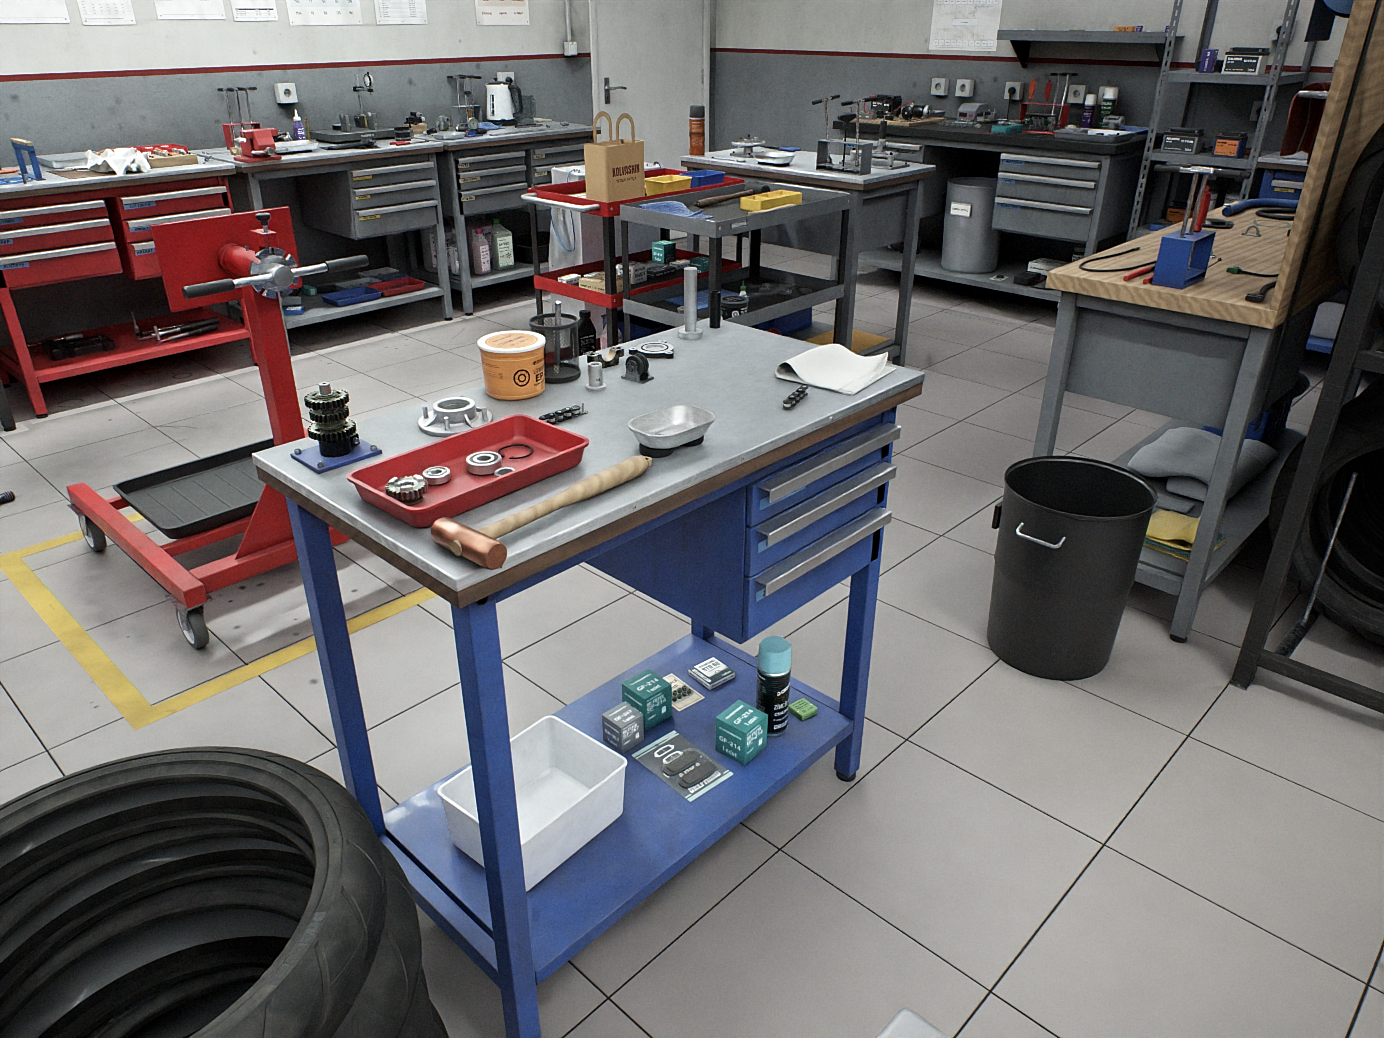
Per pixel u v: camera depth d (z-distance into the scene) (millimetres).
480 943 1530
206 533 2676
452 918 1572
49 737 2216
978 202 5188
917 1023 552
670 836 1720
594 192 3503
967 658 2481
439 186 5060
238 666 2455
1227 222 2950
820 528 1663
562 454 1298
